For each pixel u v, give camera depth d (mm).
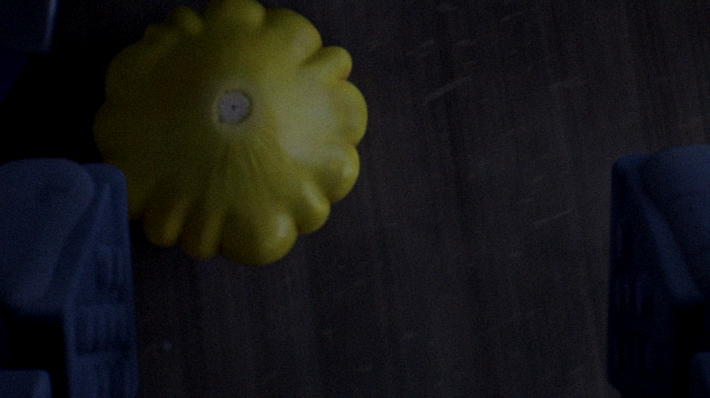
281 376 408
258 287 412
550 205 427
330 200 404
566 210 427
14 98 408
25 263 123
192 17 404
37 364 120
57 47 417
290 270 414
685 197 132
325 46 427
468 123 428
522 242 424
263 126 391
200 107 389
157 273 409
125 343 141
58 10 414
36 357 120
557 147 430
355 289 415
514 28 436
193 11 407
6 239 126
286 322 411
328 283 415
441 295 418
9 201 130
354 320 414
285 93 396
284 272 414
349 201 420
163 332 406
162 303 408
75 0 421
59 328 119
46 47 406
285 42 404
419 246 420
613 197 140
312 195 399
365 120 409
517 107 431
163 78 396
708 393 111
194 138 389
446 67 431
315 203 399
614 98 435
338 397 409
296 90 398
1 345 115
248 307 411
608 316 144
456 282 419
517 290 421
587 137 432
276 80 396
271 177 393
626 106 435
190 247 395
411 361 414
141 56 400
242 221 394
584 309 423
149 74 398
